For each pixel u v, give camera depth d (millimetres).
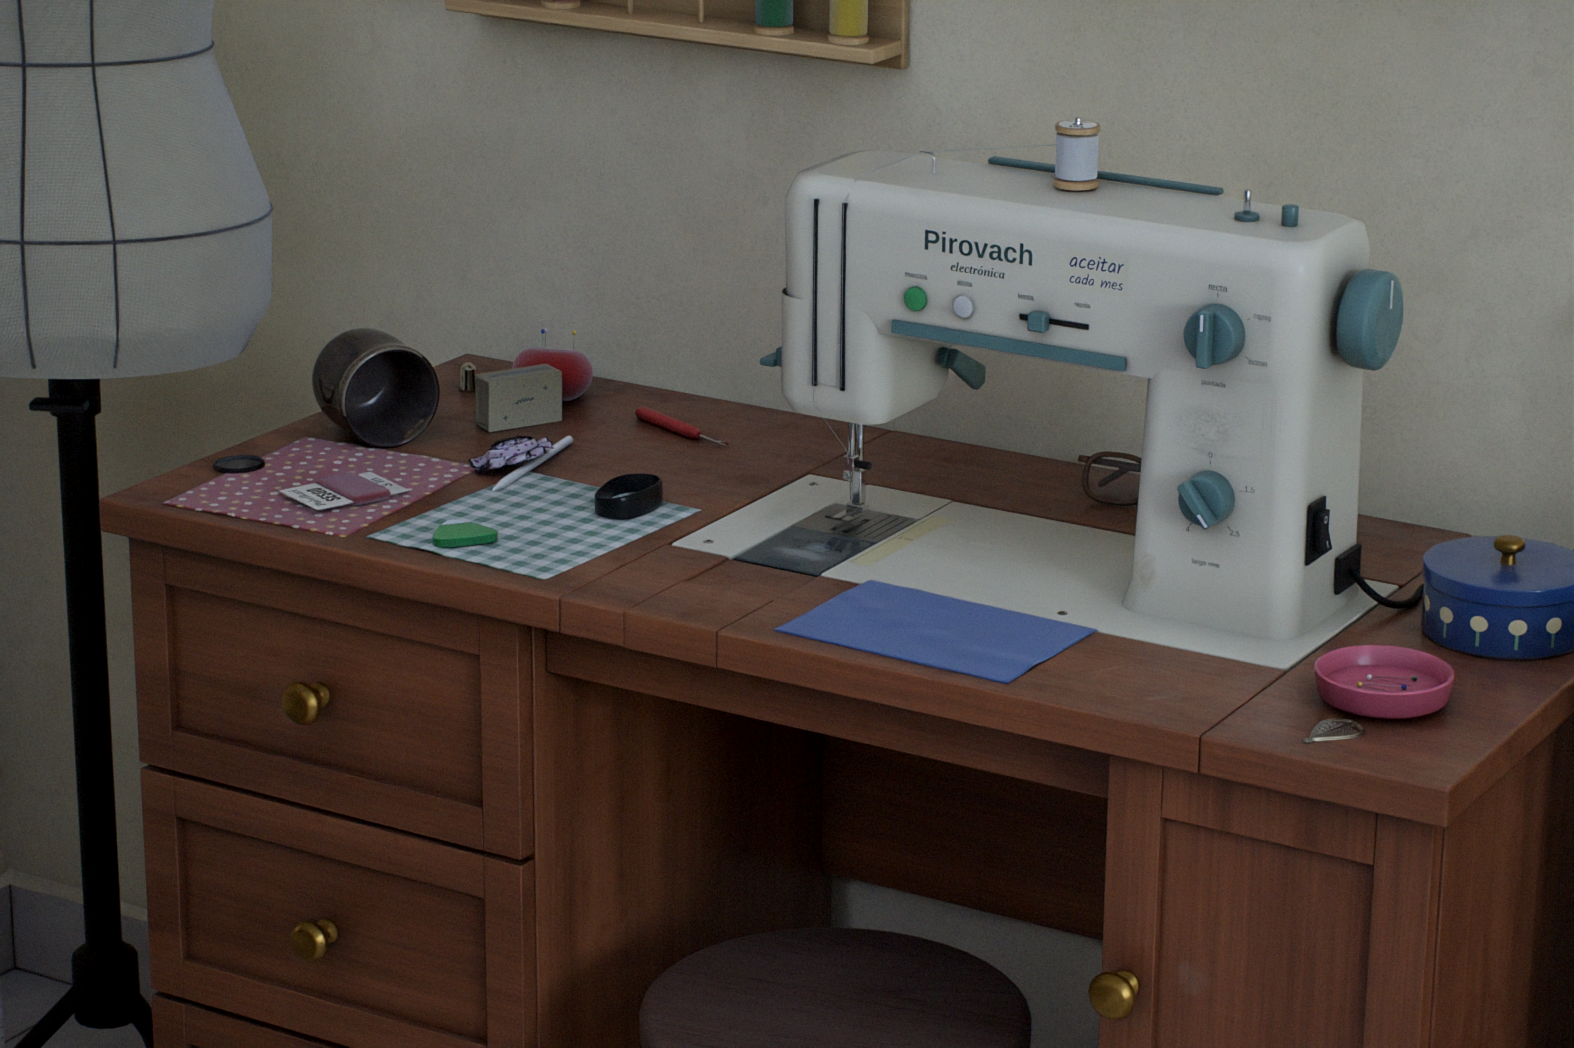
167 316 3114
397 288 3419
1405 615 2727
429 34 3324
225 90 3153
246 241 3142
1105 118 3003
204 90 3117
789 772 3195
